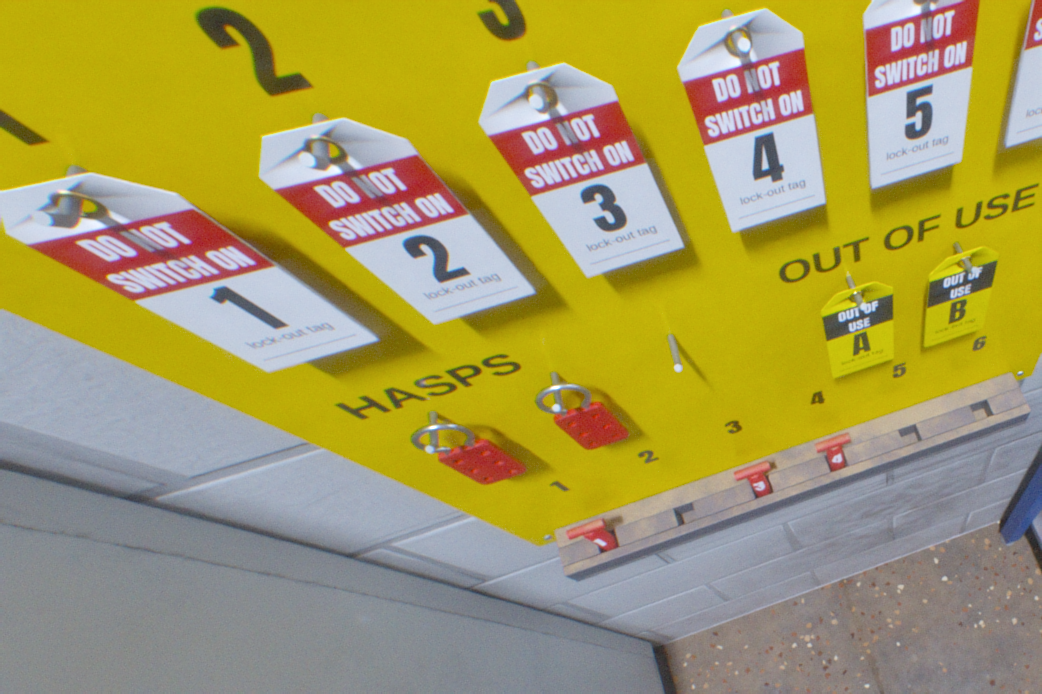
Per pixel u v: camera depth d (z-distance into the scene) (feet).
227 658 1.871
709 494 2.744
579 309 1.620
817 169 1.391
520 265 1.437
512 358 1.694
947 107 1.365
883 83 1.260
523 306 1.547
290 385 1.524
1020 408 2.845
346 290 1.347
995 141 1.603
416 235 1.207
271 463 1.866
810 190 1.436
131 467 1.710
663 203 1.330
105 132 0.992
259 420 1.593
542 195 1.220
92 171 1.031
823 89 1.309
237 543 2.026
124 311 1.243
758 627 5.823
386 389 1.638
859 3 1.180
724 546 3.941
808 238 1.680
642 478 2.572
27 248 1.101
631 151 1.203
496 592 3.305
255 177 1.104
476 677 2.934
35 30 0.878
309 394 1.568
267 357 1.340
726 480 2.760
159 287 1.144
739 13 1.123
